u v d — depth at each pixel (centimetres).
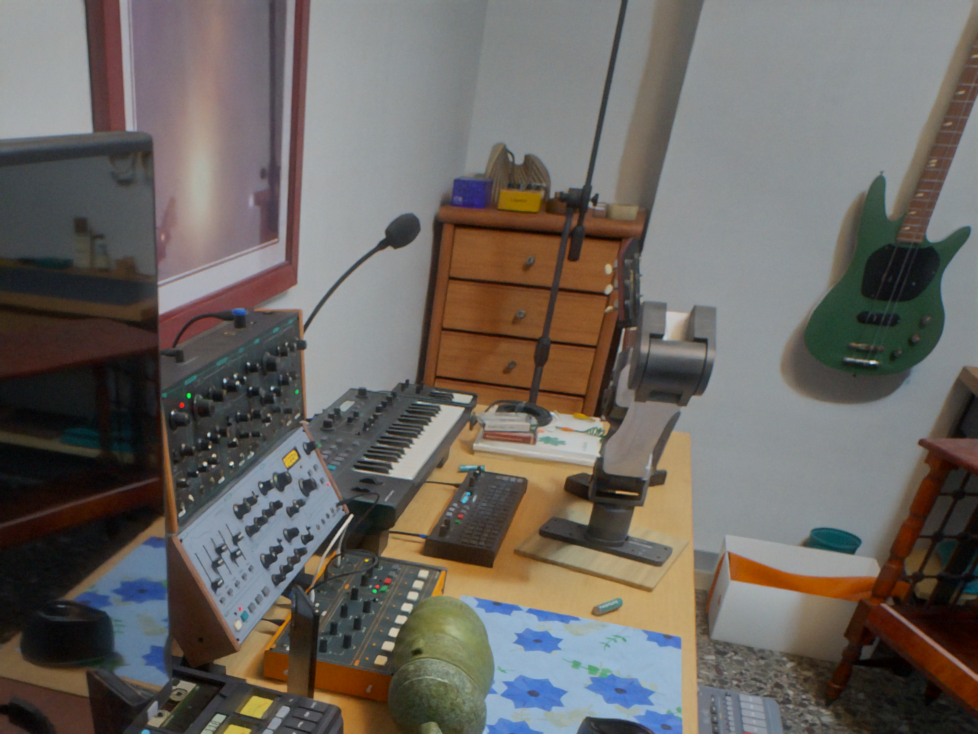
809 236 259.6
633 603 132.5
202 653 99.4
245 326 108.2
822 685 260.0
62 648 45.9
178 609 97.2
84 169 38.4
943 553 278.3
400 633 102.3
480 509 151.5
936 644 210.3
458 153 285.7
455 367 294.5
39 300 37.5
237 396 102.5
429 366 295.9
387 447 152.7
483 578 137.3
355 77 180.3
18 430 38.2
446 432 164.4
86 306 40.9
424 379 299.2
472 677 95.3
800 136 248.5
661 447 154.4
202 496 97.7
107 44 97.8
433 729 92.6
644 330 115.4
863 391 275.5
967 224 246.8
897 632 220.4
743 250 266.5
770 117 248.4
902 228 243.3
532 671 115.9
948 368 265.4
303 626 98.0
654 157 282.4
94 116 101.8
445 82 249.2
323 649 109.7
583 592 134.8
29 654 43.1
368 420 163.0
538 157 289.7
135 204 42.8
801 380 279.3
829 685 244.9
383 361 256.2
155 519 52.6
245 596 102.0
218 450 99.8
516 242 269.6
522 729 105.4
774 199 257.7
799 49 239.1
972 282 253.1
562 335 279.0
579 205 235.1
